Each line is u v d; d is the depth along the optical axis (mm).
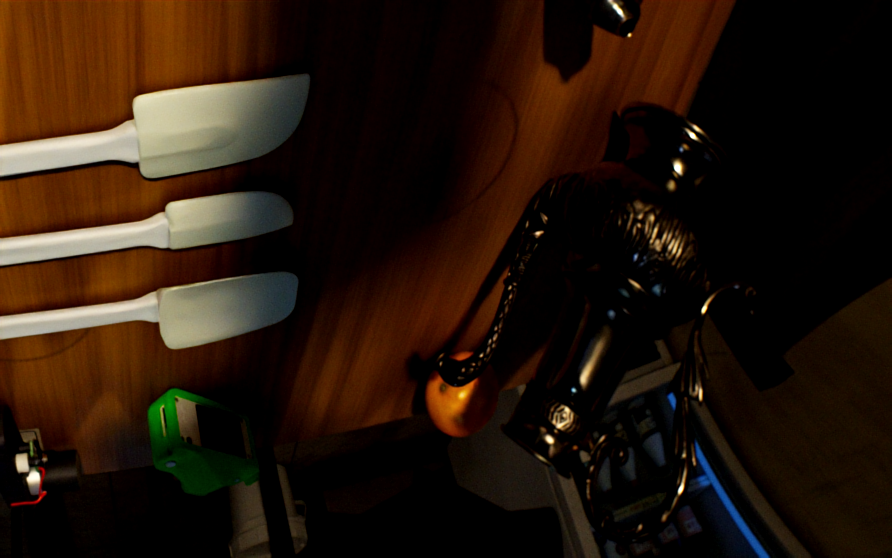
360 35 367
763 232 448
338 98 391
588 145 447
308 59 372
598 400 371
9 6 331
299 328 523
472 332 572
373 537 109
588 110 425
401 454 2399
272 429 618
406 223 466
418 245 483
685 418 329
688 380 334
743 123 459
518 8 367
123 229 420
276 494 1803
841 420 1363
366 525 112
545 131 431
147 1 339
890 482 1309
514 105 413
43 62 353
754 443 1559
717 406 1680
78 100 370
